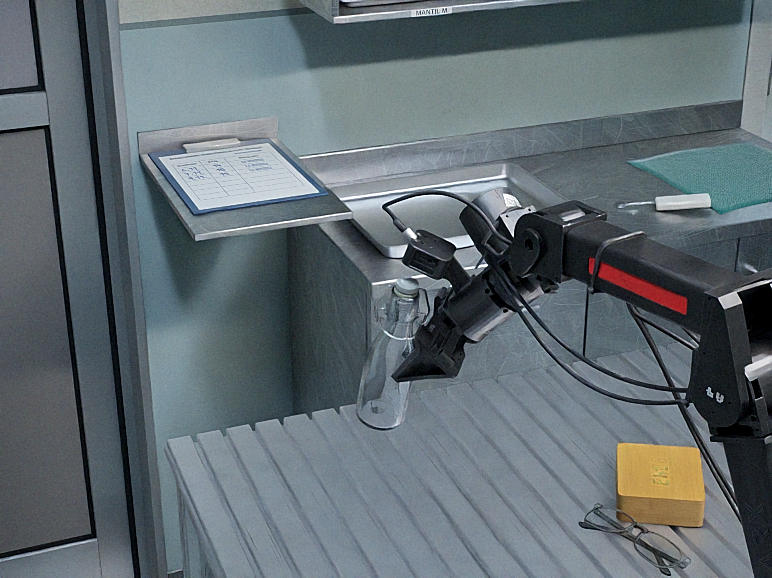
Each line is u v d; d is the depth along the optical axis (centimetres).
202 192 211.6
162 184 216.3
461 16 243.1
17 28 227.1
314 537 155.8
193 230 198.1
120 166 229.5
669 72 265.3
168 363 248.9
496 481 164.5
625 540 153.2
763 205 234.8
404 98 245.4
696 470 159.6
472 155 254.3
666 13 259.5
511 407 181.2
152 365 247.8
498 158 256.8
